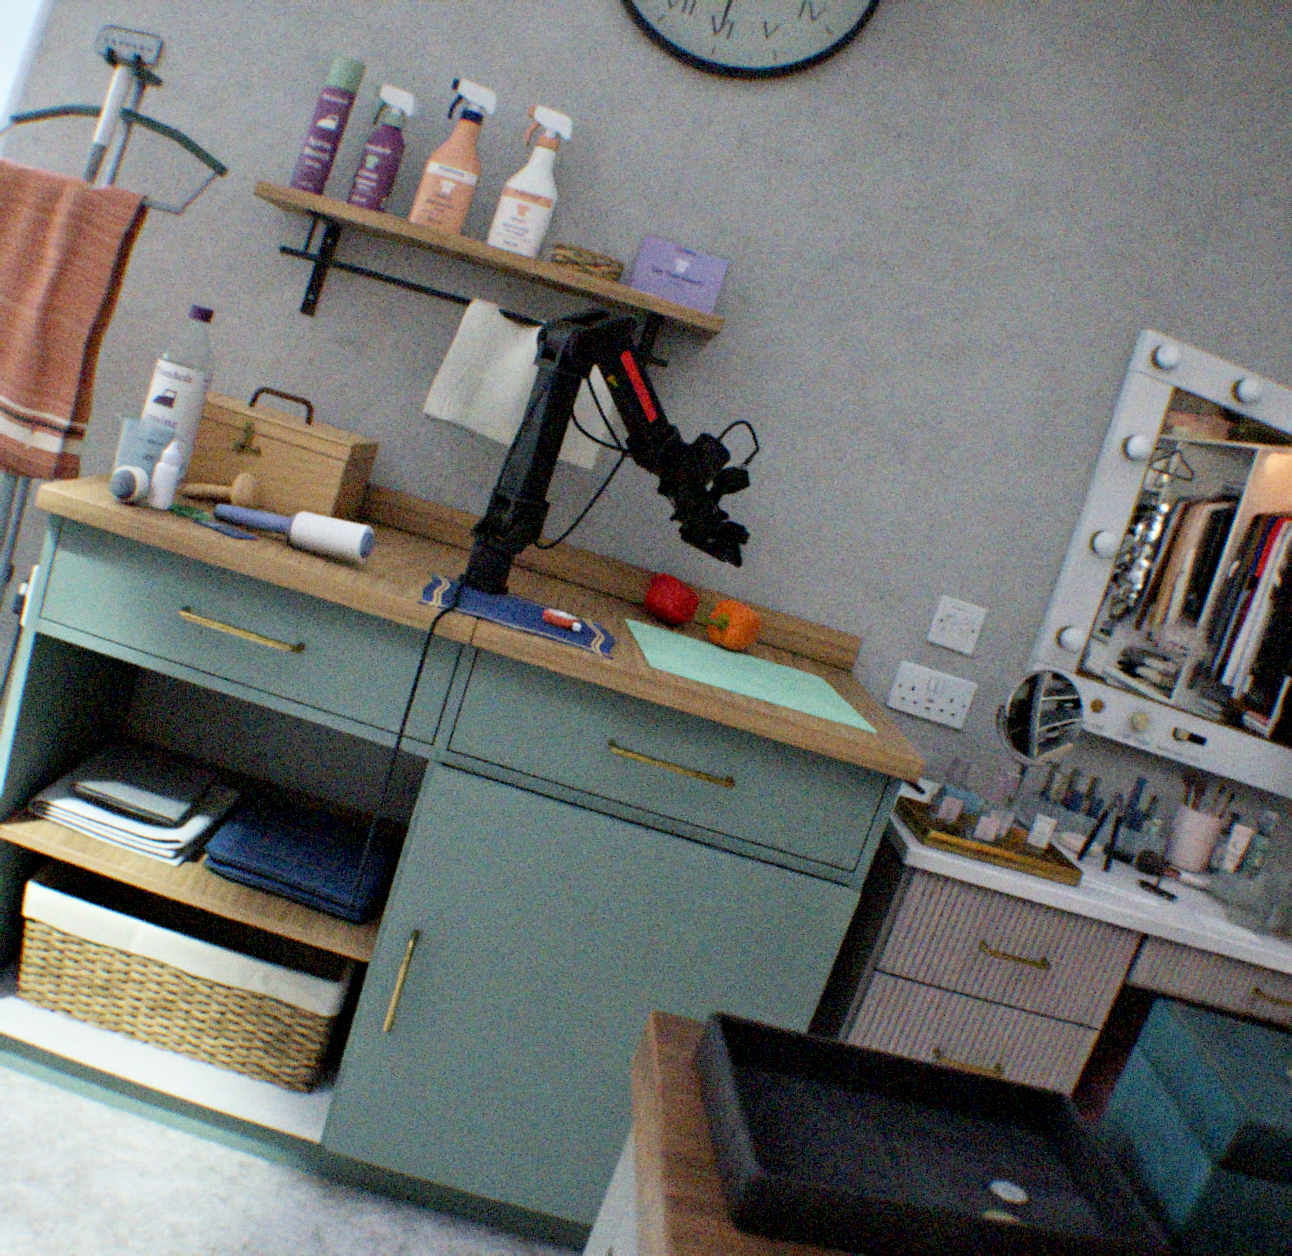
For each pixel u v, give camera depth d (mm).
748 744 1854
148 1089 1992
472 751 1850
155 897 2330
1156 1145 706
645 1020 1904
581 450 2216
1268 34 2243
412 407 2354
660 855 1860
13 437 2050
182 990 1993
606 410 2202
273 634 1816
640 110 2266
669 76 2255
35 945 1968
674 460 2131
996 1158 719
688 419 2366
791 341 2344
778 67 2221
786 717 1813
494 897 1867
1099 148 2285
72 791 2014
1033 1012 2021
